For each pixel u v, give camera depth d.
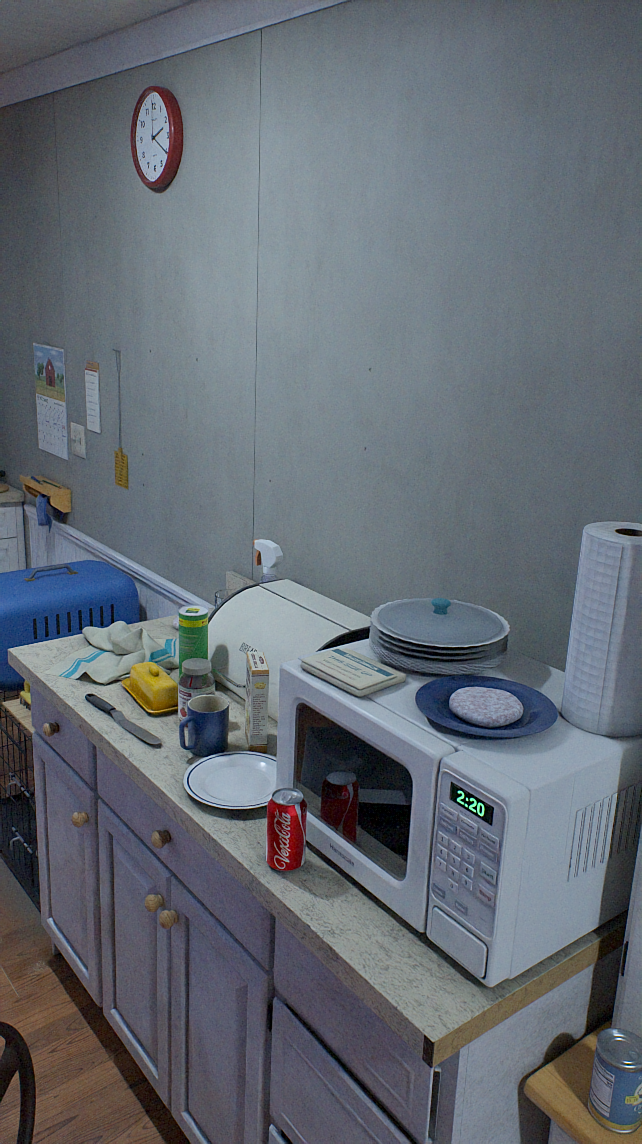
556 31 1.552
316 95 2.048
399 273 1.924
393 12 1.833
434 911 1.288
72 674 2.151
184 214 2.554
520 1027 1.290
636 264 1.495
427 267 1.859
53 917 2.435
